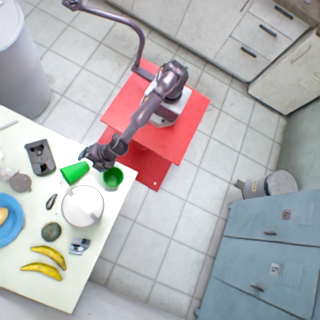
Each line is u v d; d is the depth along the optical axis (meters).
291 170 1.944
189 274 1.684
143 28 2.179
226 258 1.536
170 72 0.692
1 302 0.739
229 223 1.717
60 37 1.916
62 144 0.959
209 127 2.078
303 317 0.871
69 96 1.800
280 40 1.741
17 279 0.792
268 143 2.216
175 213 1.780
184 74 0.702
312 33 1.577
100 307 1.108
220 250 1.652
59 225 0.850
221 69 2.307
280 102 2.188
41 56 1.825
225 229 1.729
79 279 0.844
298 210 1.158
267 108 2.336
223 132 2.106
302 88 1.948
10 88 1.242
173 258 1.684
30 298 0.789
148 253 1.646
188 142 1.298
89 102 1.832
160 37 2.205
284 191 1.647
